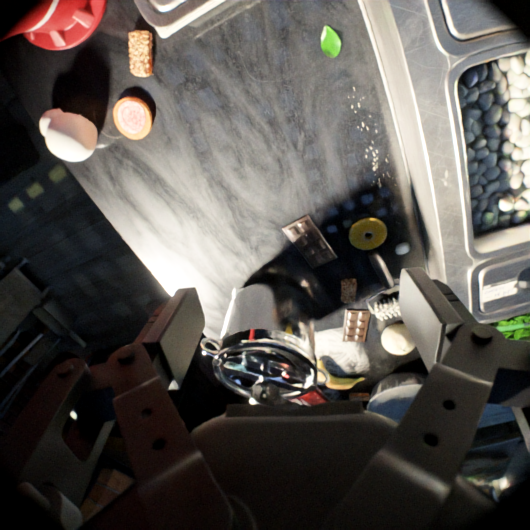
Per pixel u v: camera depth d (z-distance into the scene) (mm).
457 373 58
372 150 522
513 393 69
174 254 714
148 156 572
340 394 1018
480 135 411
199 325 127
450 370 60
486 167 431
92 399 83
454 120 359
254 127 520
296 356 595
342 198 584
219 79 478
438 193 425
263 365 638
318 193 583
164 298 2091
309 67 454
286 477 51
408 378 834
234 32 433
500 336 71
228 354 615
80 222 1764
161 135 544
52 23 384
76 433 85
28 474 55
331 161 543
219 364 619
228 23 426
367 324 786
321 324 810
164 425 58
